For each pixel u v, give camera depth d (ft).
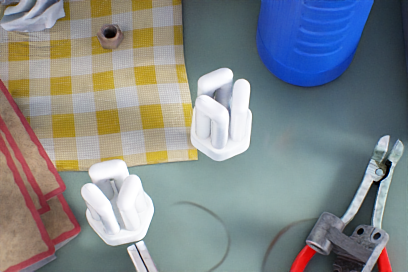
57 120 2.411
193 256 2.308
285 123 2.420
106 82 2.443
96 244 2.316
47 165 2.348
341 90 2.449
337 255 2.310
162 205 2.349
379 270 2.272
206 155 2.391
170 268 2.298
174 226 2.332
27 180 2.316
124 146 2.389
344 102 2.439
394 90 2.450
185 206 2.348
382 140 2.295
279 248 2.315
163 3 2.512
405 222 2.337
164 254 2.309
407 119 2.424
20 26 2.492
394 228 2.332
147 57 2.464
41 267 2.297
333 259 2.307
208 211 2.342
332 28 2.114
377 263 2.285
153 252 2.310
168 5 2.510
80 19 2.503
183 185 2.366
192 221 2.336
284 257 2.308
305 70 2.340
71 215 2.323
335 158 2.390
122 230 2.167
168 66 2.455
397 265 2.302
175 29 2.491
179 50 2.471
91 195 1.973
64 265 2.299
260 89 2.449
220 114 2.032
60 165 2.376
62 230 2.308
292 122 2.421
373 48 2.488
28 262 2.269
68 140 2.394
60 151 2.386
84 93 2.434
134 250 2.176
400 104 2.438
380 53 2.484
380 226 2.302
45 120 2.411
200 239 2.321
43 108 2.421
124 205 1.970
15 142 2.348
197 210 2.345
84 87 2.439
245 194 2.359
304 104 2.437
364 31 2.504
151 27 2.492
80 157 2.381
